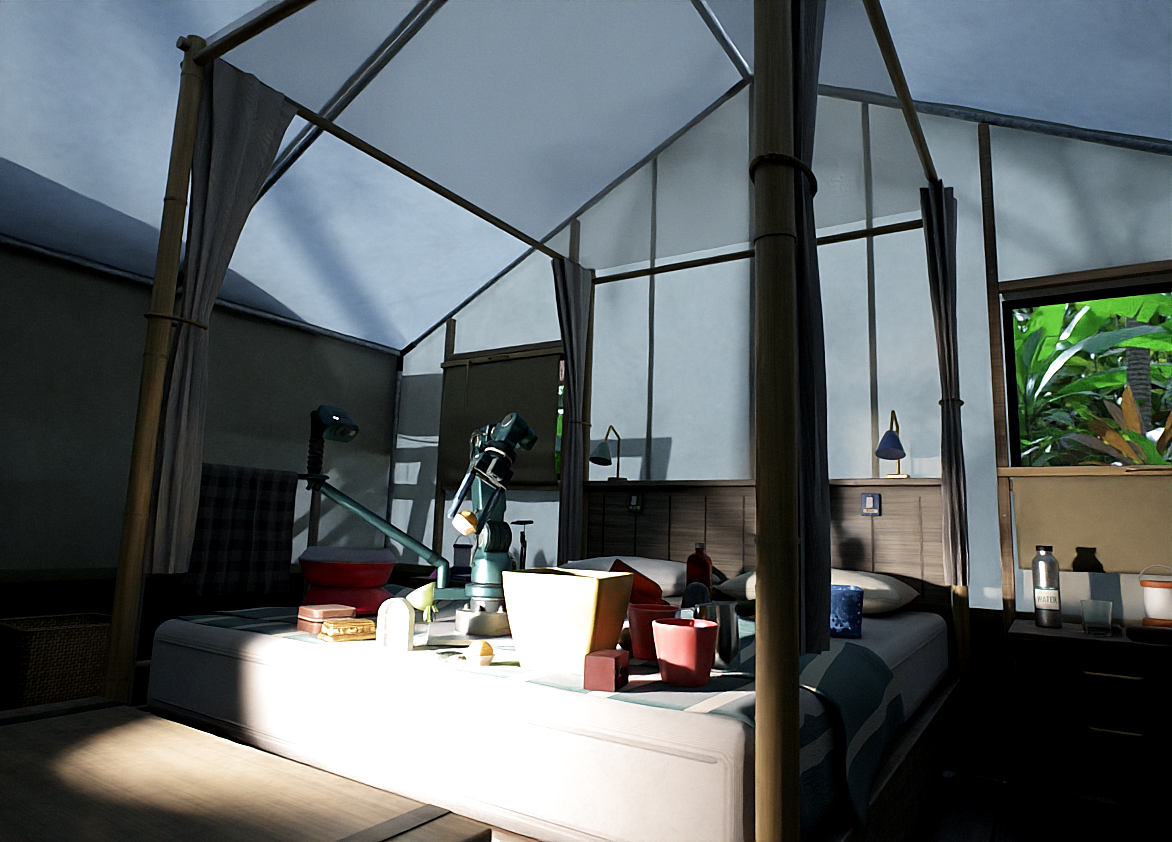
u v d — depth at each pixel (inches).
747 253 123.87
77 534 113.63
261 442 141.50
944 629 95.42
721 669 50.66
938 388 108.86
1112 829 74.40
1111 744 74.93
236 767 40.91
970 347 107.16
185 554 71.83
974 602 102.23
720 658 50.77
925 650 82.04
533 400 145.99
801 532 36.42
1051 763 89.56
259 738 56.97
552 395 143.92
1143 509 90.92
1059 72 93.01
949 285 99.26
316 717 53.66
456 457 154.68
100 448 117.06
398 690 49.64
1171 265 93.66
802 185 40.05
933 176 97.00
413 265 147.62
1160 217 96.86
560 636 48.99
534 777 42.79
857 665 57.32
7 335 106.97
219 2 89.33
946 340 99.76
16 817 32.98
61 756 41.46
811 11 42.79
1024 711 80.71
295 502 147.36
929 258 100.31
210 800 36.00
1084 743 76.15
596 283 140.49
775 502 34.98
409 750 48.31
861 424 113.94
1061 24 83.92
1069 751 88.77
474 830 33.76
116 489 119.23
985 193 106.99
